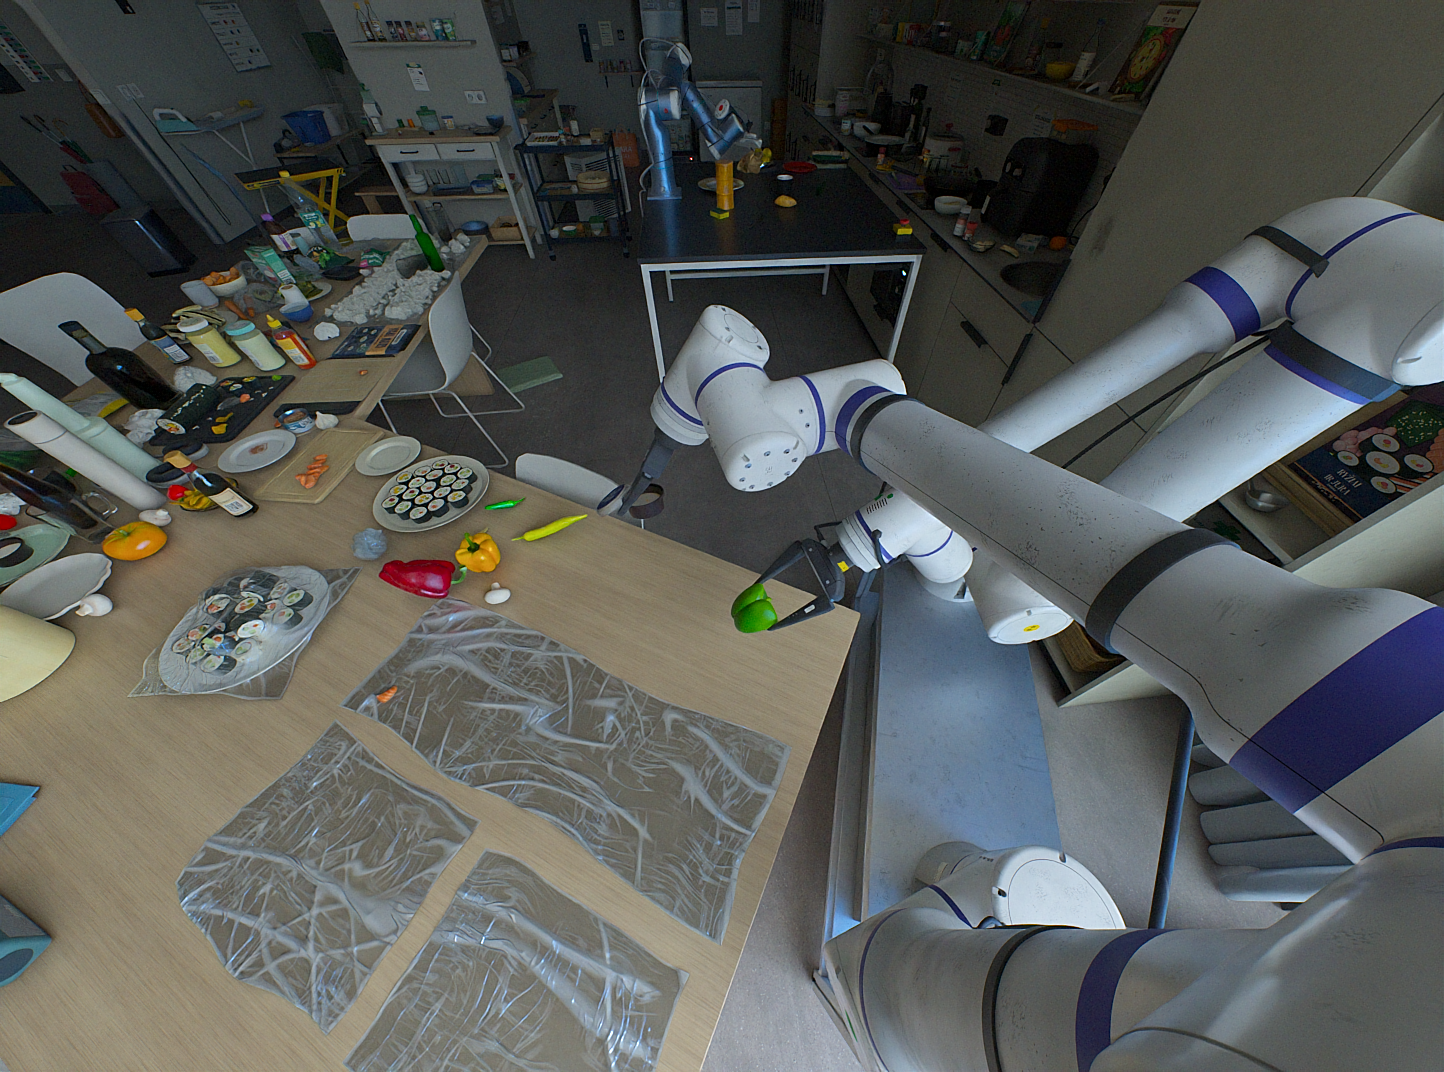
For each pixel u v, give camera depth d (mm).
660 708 855
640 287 3774
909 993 395
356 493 1208
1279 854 1154
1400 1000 112
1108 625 268
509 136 3780
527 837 726
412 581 946
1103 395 670
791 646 937
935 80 3068
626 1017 601
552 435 2545
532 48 5672
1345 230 493
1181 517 662
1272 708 198
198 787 767
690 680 890
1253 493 1013
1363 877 152
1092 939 224
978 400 1924
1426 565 961
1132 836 1366
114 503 1182
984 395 1880
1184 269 1068
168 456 1004
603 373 2947
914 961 411
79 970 624
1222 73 957
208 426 1373
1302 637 197
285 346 1513
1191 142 1029
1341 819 185
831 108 3882
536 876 695
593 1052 581
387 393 1996
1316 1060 107
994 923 528
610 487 1173
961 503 362
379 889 683
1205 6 976
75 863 700
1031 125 2254
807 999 1144
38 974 621
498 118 3584
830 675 899
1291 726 193
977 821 847
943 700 989
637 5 5081
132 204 4868
